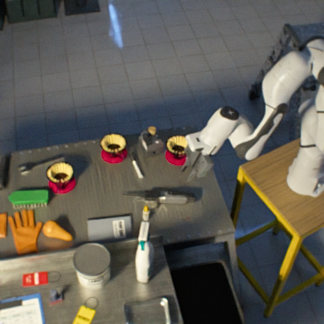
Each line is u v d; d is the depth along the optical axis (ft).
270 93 5.860
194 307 7.833
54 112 11.985
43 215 7.007
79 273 5.838
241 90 12.563
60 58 13.281
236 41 13.851
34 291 6.018
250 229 9.982
